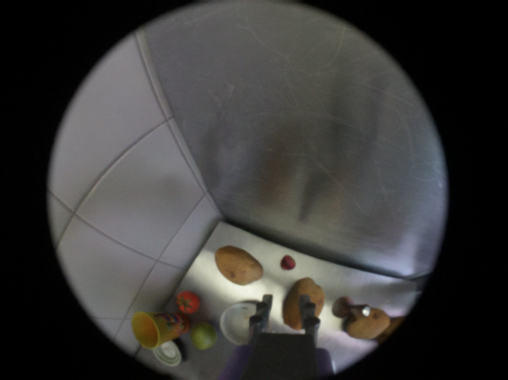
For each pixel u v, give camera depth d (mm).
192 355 149
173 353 142
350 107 67
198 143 187
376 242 153
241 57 71
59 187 52
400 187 79
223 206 335
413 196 71
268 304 117
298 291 201
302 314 93
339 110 74
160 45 68
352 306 151
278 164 150
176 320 181
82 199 85
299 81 72
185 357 142
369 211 124
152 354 127
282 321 204
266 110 105
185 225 292
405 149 56
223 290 267
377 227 132
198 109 135
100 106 73
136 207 171
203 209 339
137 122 131
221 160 194
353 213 142
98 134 87
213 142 171
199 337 153
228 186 244
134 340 136
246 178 200
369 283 203
